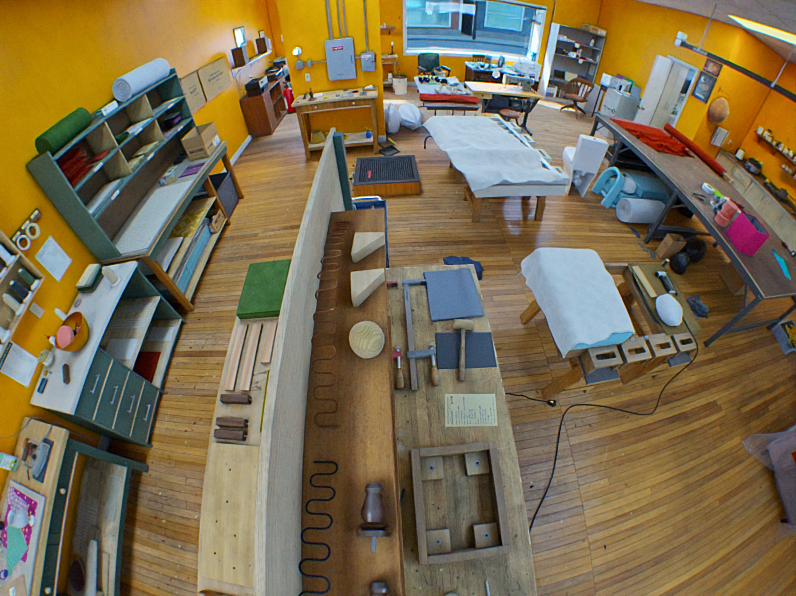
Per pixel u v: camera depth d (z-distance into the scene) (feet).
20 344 3.456
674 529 4.403
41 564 1.869
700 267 9.363
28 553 1.819
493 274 9.014
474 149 8.936
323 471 1.623
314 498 1.525
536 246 9.761
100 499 4.165
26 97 2.824
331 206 3.073
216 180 10.823
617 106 14.368
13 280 3.316
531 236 10.057
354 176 11.669
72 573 2.799
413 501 3.241
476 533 2.894
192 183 7.910
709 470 5.041
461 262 9.010
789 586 2.425
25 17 2.029
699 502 4.627
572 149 11.446
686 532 4.278
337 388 1.942
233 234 10.397
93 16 3.699
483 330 4.653
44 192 3.951
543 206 10.221
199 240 9.042
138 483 5.188
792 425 5.067
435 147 13.991
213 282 9.002
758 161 9.496
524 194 8.387
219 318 8.160
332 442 1.730
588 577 4.189
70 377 3.945
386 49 18.619
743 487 4.497
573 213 10.958
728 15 5.417
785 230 8.263
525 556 2.756
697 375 6.692
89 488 4.231
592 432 6.125
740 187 10.718
